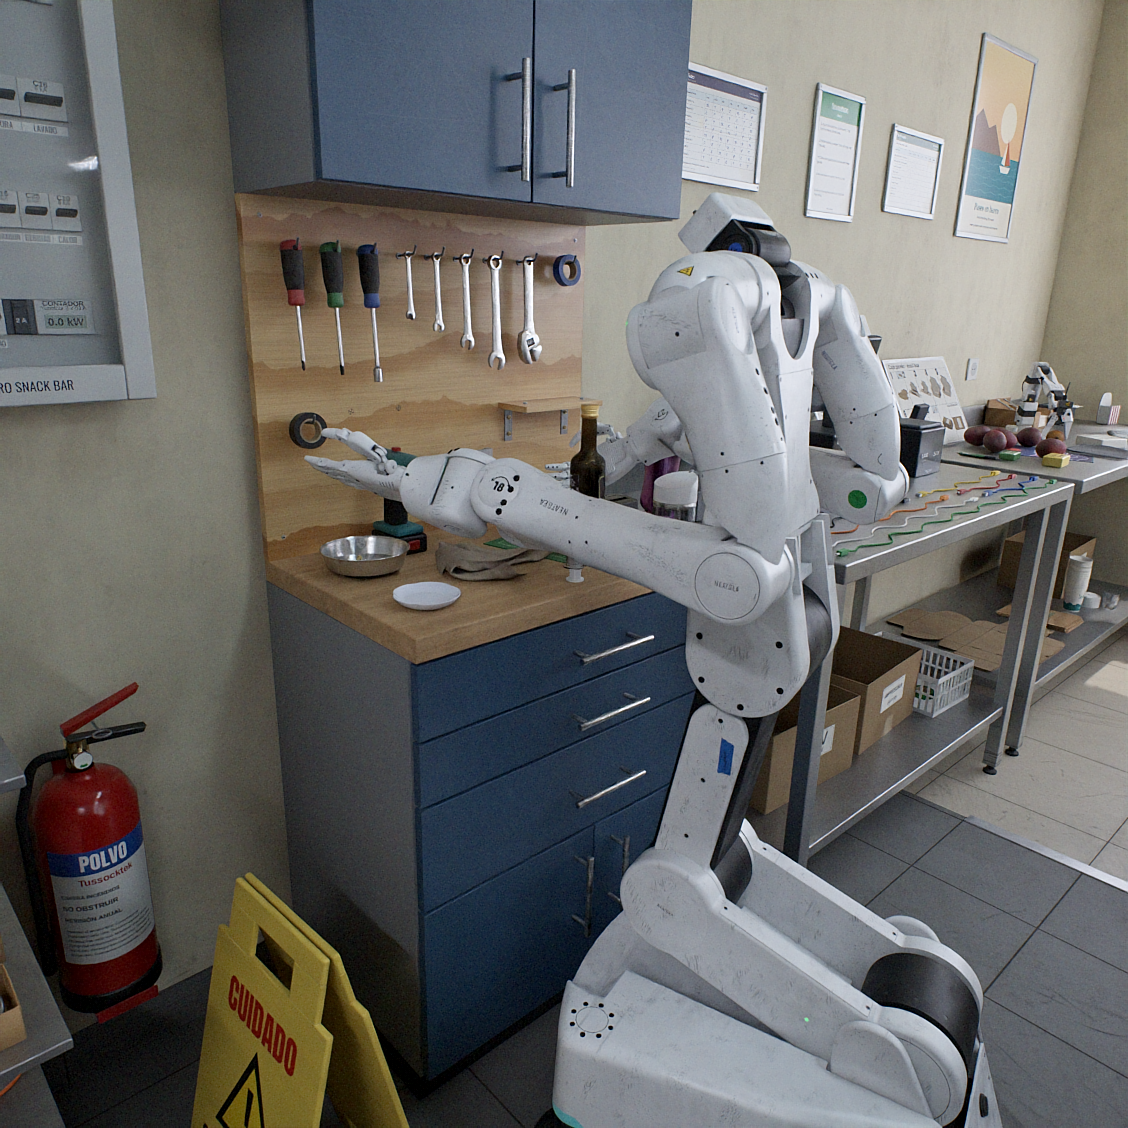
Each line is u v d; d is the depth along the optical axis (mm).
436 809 1307
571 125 1372
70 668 1378
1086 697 3160
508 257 1718
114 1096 1517
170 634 1474
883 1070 1112
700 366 854
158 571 1436
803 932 1349
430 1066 1434
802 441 1119
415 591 1366
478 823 1376
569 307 1856
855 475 1290
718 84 2054
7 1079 808
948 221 2979
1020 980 1828
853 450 1278
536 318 1802
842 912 1305
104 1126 1462
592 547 972
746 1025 1225
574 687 1458
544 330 1824
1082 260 3638
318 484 1553
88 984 1359
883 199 2661
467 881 1390
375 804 1388
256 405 1442
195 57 1296
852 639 2583
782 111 2245
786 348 1067
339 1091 1369
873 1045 1111
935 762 2277
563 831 1527
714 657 1129
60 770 1399
